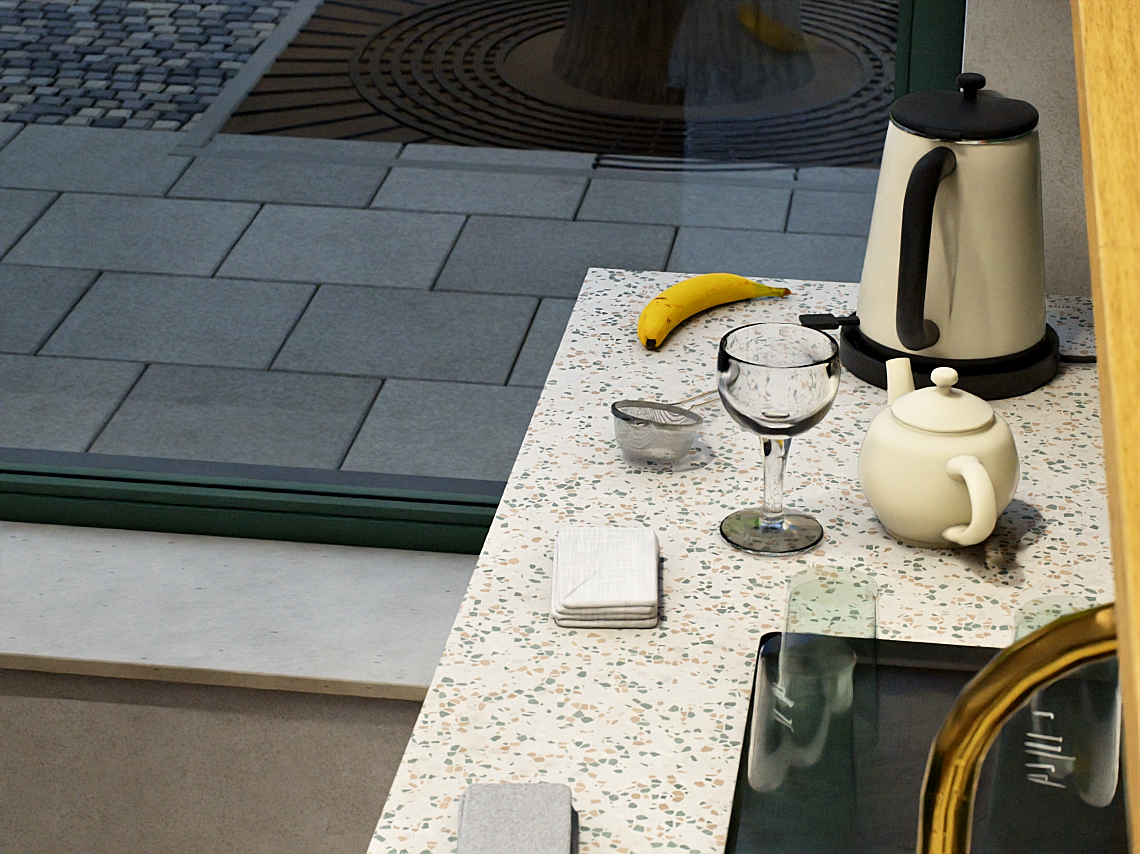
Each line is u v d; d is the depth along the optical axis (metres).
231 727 2.829
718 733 1.791
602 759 1.761
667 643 1.900
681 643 1.900
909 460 1.995
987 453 1.996
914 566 2.007
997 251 2.247
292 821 2.864
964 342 2.266
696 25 5.991
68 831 2.908
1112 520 1.032
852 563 2.011
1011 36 2.434
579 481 2.131
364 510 3.022
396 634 2.850
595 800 1.717
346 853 2.871
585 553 1.974
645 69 6.028
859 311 2.327
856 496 2.112
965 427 1.998
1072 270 2.512
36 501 3.067
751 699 1.801
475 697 1.830
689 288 2.428
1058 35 2.428
